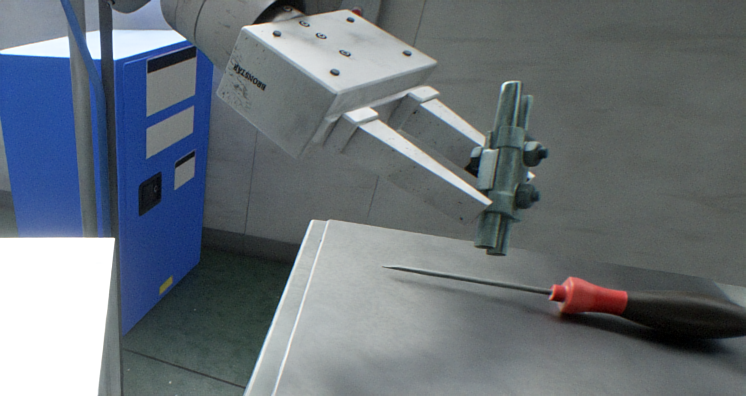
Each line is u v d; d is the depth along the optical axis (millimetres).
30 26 2061
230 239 2077
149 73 1332
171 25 433
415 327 400
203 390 1434
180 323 1710
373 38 357
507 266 469
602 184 1406
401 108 346
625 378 341
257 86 338
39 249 769
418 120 340
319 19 364
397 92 344
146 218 1550
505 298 426
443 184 284
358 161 313
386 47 350
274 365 388
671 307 364
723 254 1353
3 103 1503
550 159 1436
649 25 1219
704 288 423
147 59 1305
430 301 429
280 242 1973
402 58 342
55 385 512
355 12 1401
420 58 347
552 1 1280
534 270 460
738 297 428
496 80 1411
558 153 1421
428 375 354
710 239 1351
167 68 1402
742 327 348
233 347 1588
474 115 1474
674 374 342
